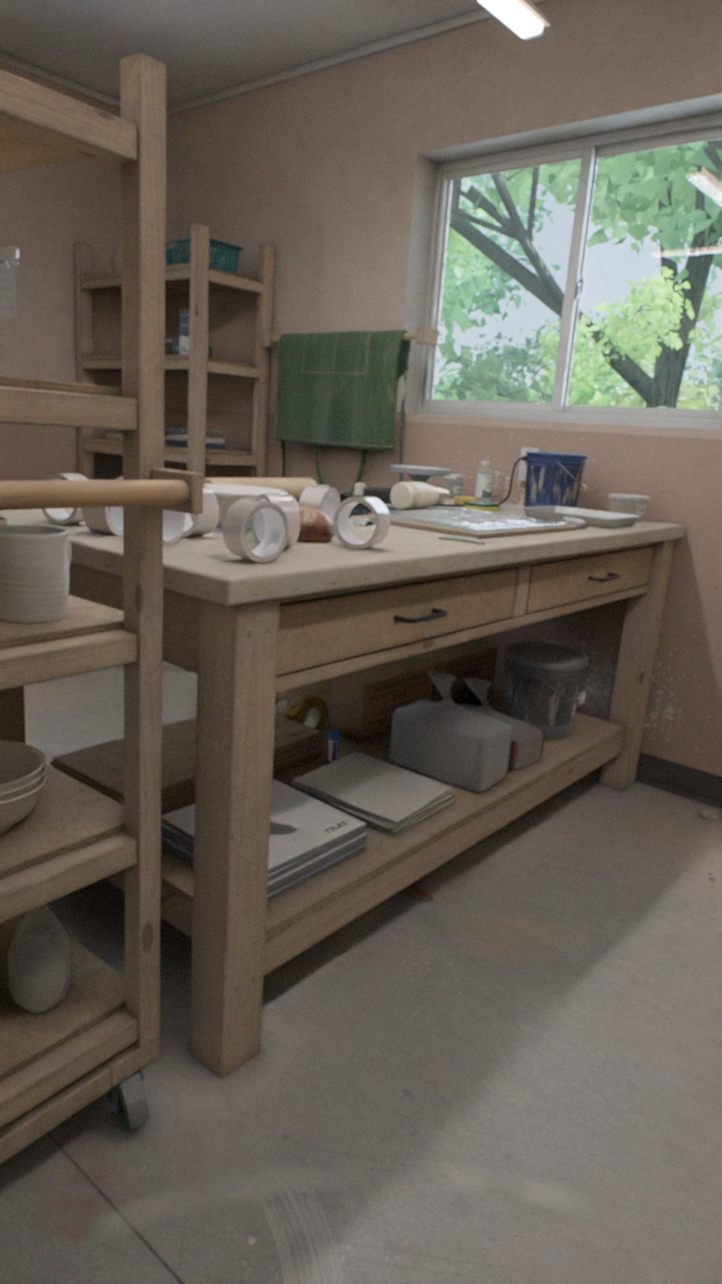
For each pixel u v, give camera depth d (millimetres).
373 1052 1439
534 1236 1125
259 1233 1102
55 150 1030
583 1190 1200
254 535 1422
